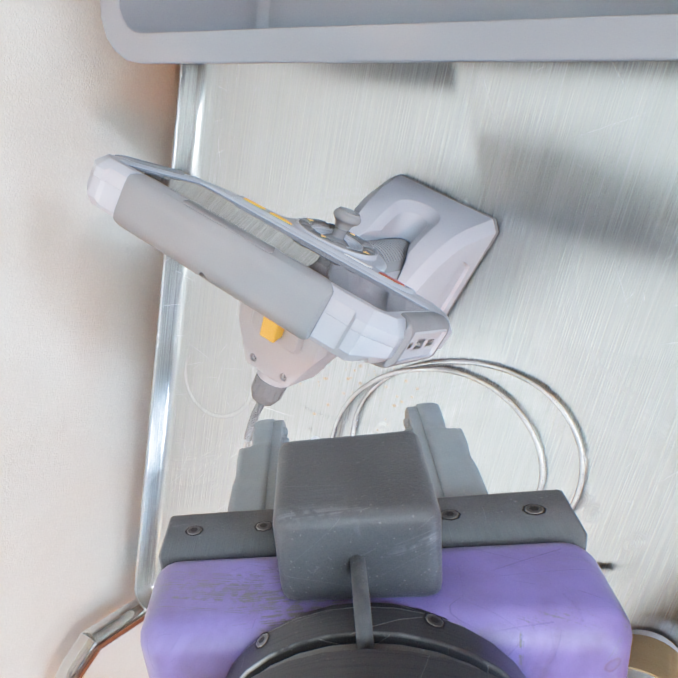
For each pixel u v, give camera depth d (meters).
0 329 0.531
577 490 0.467
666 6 0.379
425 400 0.517
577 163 0.424
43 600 0.675
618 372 0.439
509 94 0.436
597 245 0.429
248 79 0.535
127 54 0.423
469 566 0.150
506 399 0.478
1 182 0.491
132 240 0.614
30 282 0.539
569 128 0.422
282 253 0.283
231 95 0.547
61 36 0.492
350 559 0.143
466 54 0.317
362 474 0.150
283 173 0.538
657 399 0.431
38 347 0.567
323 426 0.573
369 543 0.141
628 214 0.415
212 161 0.572
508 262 0.460
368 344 0.268
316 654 0.125
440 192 0.474
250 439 0.463
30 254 0.531
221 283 0.295
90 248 0.578
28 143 0.498
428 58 0.326
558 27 0.294
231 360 0.611
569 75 0.415
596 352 0.444
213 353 0.620
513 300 0.465
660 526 0.447
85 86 0.522
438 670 0.117
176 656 0.154
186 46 0.398
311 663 0.123
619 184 0.414
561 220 0.437
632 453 0.446
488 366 0.480
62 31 0.491
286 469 0.159
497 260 0.464
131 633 0.824
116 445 0.688
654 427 0.435
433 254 0.429
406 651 0.120
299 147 0.525
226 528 0.184
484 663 0.128
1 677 0.662
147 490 0.683
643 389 0.434
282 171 0.538
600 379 0.446
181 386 0.651
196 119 0.567
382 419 0.541
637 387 0.435
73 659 0.677
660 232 0.409
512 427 0.486
